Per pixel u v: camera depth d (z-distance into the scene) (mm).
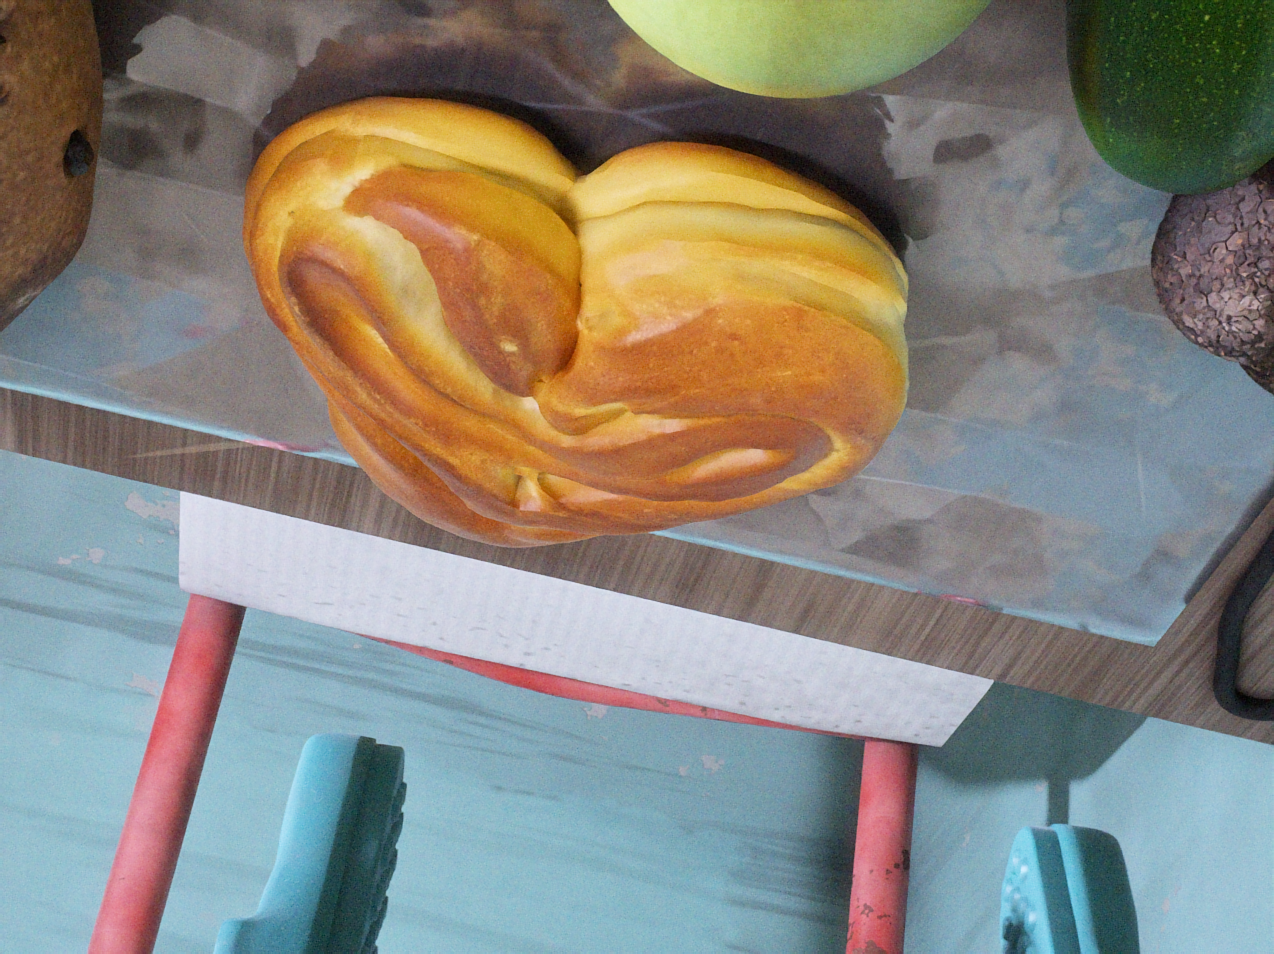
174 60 512
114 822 1353
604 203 502
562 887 1392
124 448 641
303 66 508
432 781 1410
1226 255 451
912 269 536
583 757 1441
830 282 499
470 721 1438
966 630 659
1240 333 459
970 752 1365
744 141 508
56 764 1364
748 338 494
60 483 1465
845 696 1047
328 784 255
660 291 493
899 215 521
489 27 491
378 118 497
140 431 633
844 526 625
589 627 1027
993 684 1351
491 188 490
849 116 498
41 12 448
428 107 496
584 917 1384
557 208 508
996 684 1345
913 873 1426
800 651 1020
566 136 515
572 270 503
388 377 529
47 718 1378
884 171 510
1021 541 619
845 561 638
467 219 486
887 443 592
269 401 613
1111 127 422
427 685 1445
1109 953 248
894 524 621
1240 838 943
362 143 496
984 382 566
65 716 1382
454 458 540
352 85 511
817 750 1480
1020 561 627
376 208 490
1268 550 600
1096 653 660
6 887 1318
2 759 1359
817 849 1442
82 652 1406
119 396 620
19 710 1377
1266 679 659
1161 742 1058
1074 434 578
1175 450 578
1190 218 459
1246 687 664
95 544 1447
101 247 569
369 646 1450
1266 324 454
